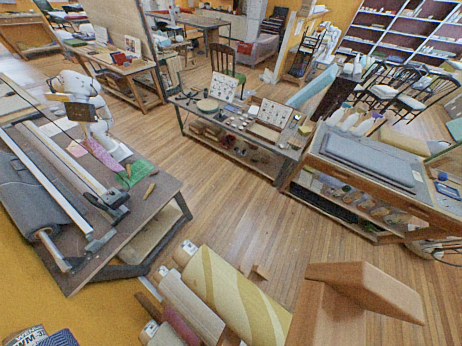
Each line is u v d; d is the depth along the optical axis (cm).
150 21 718.9
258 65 522.1
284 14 595.3
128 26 235.4
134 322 78.5
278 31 608.8
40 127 125.2
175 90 334.1
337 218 173.6
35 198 79.0
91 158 108.7
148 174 103.6
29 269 61.3
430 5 418.1
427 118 365.4
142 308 93.9
